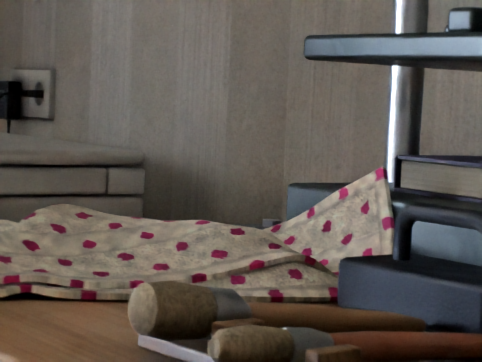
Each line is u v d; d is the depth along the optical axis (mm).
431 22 1295
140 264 718
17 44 2169
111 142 1880
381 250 782
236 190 1598
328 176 1439
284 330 489
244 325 480
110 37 1883
